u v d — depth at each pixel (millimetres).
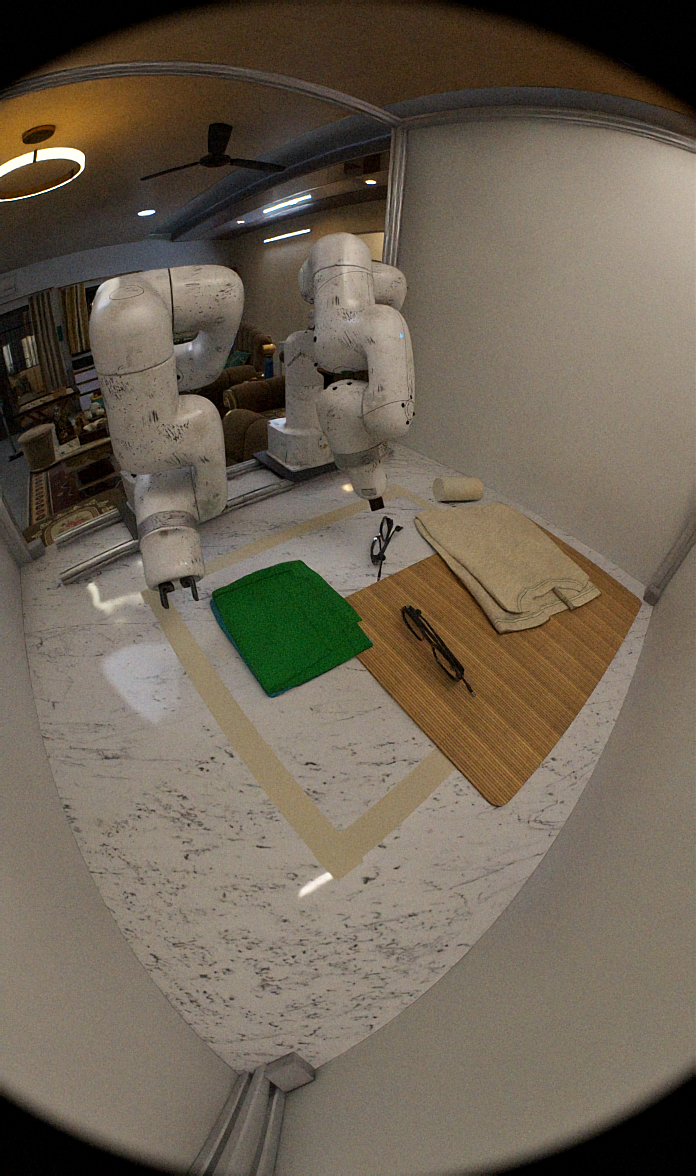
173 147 1003
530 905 196
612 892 126
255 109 716
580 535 654
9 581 426
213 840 269
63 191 1052
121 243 3235
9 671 306
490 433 718
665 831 126
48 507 2343
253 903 231
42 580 493
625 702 374
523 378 592
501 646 445
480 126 253
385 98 613
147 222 2620
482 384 670
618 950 78
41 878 151
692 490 418
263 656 399
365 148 1298
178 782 306
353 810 301
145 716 353
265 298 4507
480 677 409
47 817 220
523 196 339
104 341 211
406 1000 167
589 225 298
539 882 219
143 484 383
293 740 350
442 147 344
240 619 440
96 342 212
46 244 2067
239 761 329
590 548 643
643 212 201
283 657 406
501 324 559
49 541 1238
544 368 546
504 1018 88
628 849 148
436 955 198
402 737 358
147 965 170
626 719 331
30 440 2563
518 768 325
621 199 212
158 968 170
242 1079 89
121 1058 53
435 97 565
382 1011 159
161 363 258
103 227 2297
